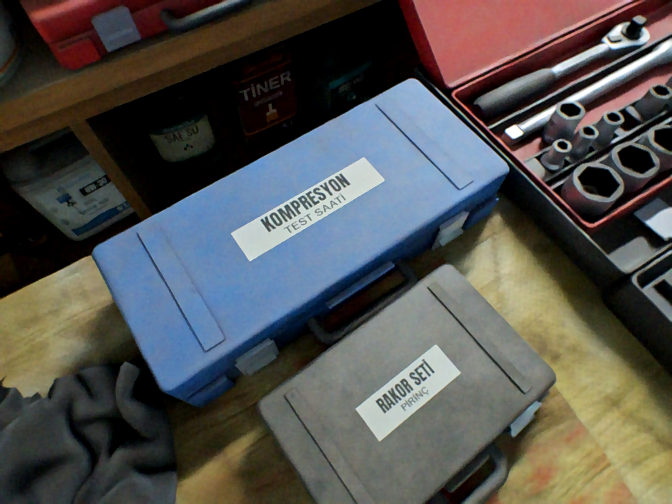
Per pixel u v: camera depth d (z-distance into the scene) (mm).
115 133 795
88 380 342
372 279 367
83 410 332
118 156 635
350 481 302
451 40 492
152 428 323
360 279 367
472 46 500
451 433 317
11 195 995
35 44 434
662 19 562
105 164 553
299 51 1377
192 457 352
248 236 359
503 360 338
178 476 346
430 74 481
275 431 318
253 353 338
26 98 408
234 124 1213
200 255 352
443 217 376
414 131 405
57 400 329
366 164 390
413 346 344
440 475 305
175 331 325
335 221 365
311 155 395
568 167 438
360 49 1121
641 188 442
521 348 343
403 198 375
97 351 388
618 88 508
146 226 364
